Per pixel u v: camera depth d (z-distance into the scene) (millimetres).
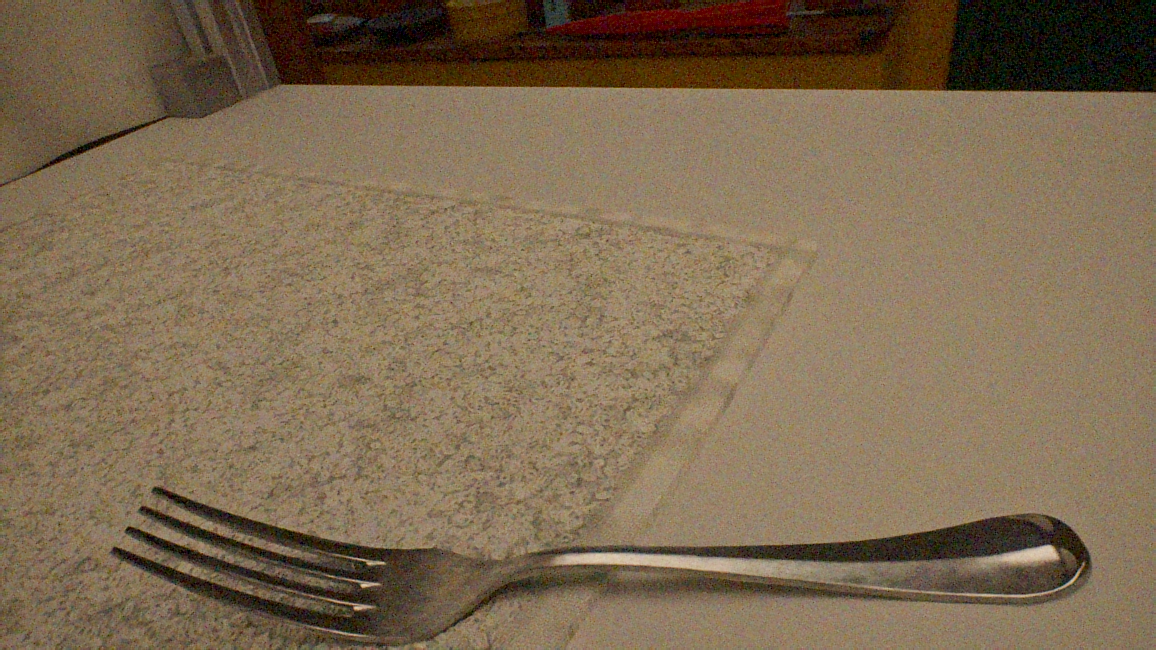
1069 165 281
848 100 373
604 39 1705
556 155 364
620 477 172
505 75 1850
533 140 387
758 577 141
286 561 149
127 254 323
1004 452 168
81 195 400
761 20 1510
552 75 1793
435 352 226
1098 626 131
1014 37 1673
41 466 205
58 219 373
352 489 181
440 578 151
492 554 158
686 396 193
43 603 164
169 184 395
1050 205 258
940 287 225
